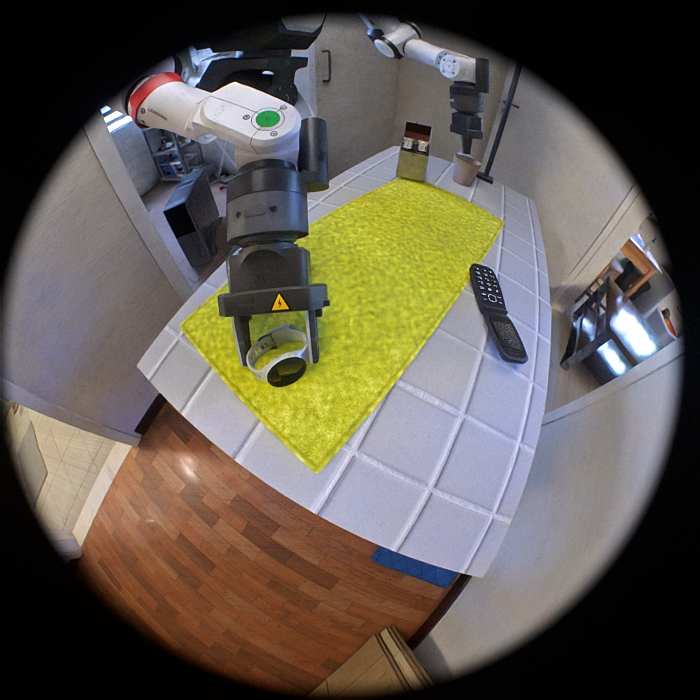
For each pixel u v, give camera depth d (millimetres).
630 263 1153
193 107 139
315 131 198
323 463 249
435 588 645
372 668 377
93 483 766
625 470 289
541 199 925
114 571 557
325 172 223
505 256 407
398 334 318
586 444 500
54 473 730
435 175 570
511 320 336
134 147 1648
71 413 509
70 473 759
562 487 509
